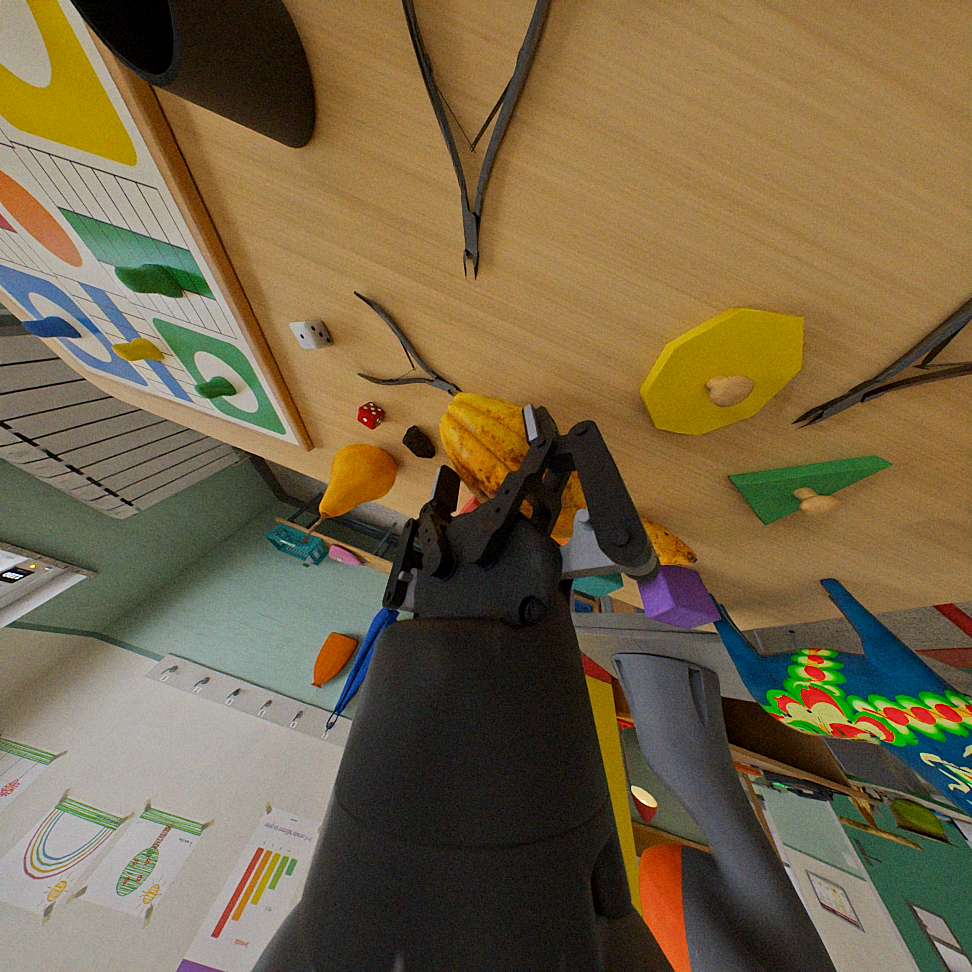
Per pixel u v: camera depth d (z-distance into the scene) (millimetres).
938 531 170
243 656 1290
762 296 113
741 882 330
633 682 526
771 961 282
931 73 71
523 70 85
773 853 343
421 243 132
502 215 117
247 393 243
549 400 178
